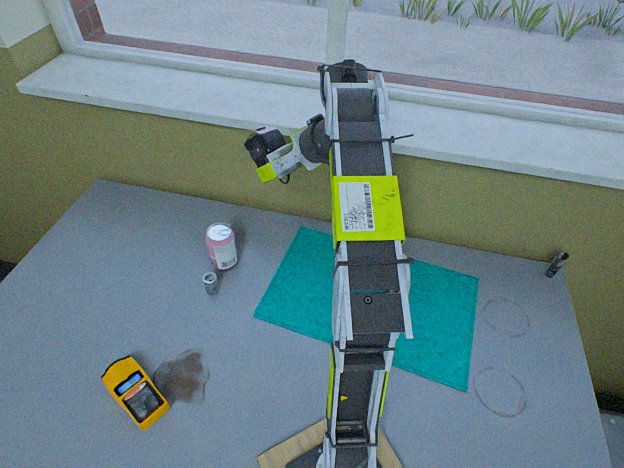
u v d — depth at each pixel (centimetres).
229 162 105.8
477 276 99.2
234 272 97.7
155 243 103.1
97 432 72.8
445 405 78.0
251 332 87.1
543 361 84.7
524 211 95.9
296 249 102.7
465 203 98.1
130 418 74.6
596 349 127.6
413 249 104.5
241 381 79.9
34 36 102.0
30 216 145.9
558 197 91.1
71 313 88.9
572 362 84.8
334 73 55.0
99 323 87.4
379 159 44.9
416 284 96.6
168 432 73.2
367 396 54.7
